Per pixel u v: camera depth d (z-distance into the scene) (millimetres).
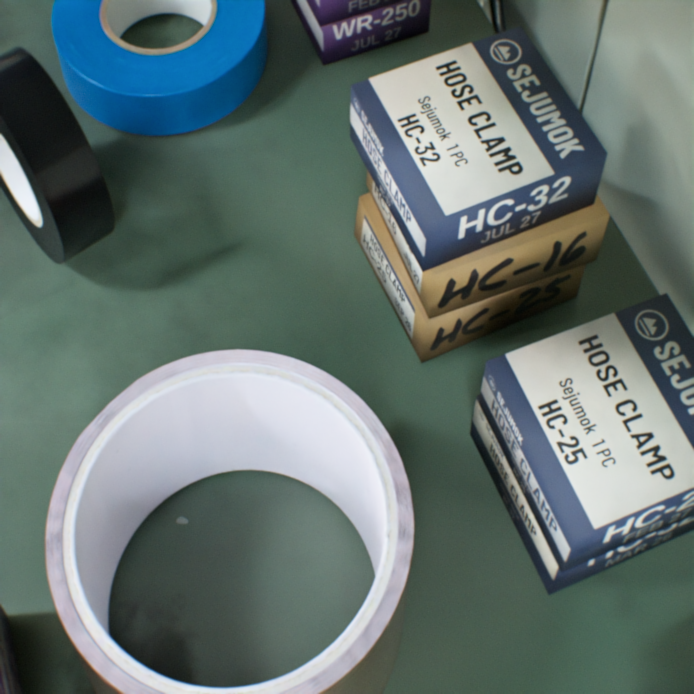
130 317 379
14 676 310
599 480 304
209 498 346
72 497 290
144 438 314
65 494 290
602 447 309
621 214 433
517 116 340
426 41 444
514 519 342
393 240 368
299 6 445
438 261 337
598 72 418
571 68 437
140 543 339
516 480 327
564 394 317
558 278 370
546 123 338
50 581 279
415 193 325
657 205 406
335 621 328
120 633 325
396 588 279
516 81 347
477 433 351
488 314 367
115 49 412
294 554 338
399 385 367
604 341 326
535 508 318
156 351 372
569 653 323
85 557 297
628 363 322
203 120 417
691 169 379
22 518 343
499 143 334
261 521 343
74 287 385
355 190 407
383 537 297
